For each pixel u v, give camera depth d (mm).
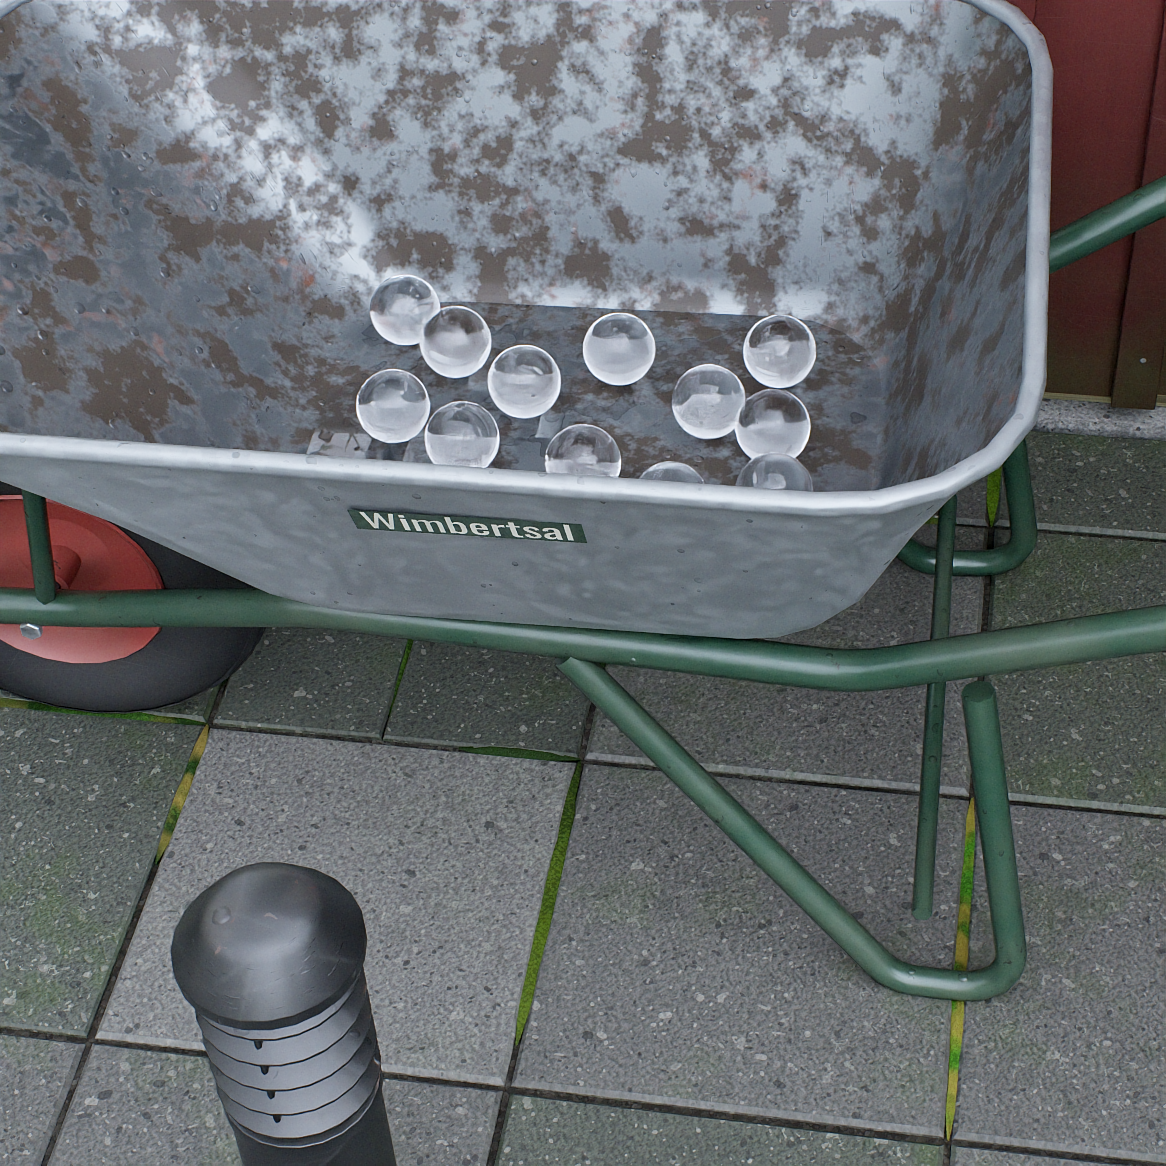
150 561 2032
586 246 2046
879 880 2029
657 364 1998
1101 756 2116
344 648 2257
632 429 1940
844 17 1947
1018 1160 1830
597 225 2037
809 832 2070
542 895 2037
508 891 2041
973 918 1996
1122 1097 1865
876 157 1972
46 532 1906
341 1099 1345
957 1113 1864
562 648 1794
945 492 1491
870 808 2086
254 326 1998
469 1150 1860
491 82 2006
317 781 2141
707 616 1716
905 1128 1857
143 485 1619
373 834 2093
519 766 2141
